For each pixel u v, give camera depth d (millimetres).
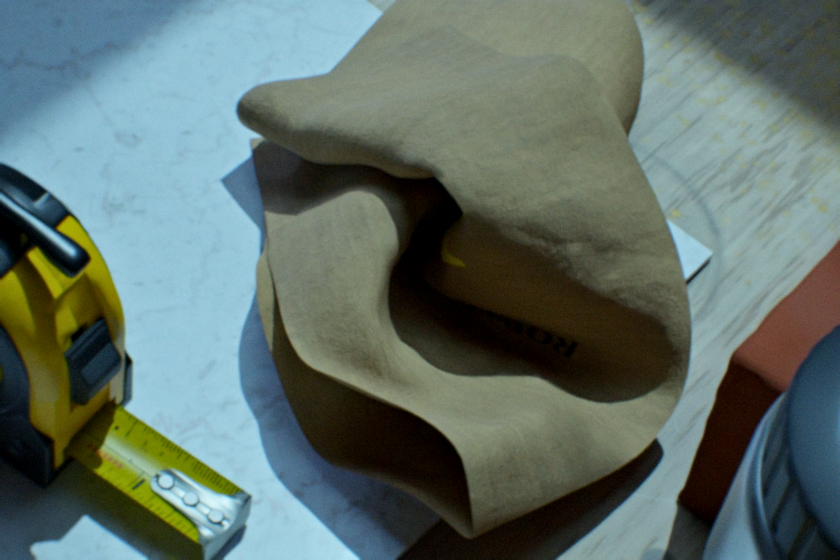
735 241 645
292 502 572
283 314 572
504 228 565
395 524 572
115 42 655
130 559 557
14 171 537
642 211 583
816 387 383
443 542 575
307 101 609
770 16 701
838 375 384
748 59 688
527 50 627
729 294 634
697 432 605
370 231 577
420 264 608
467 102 581
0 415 550
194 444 578
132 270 608
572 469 566
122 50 654
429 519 574
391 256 577
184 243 616
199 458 576
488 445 545
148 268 609
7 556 553
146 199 623
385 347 569
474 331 607
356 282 570
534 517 582
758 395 542
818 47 695
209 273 611
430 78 618
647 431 587
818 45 695
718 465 570
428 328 595
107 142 633
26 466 560
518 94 583
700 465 576
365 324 567
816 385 383
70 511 562
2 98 637
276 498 572
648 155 660
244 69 656
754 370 539
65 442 556
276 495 573
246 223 623
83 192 622
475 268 578
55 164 626
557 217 570
